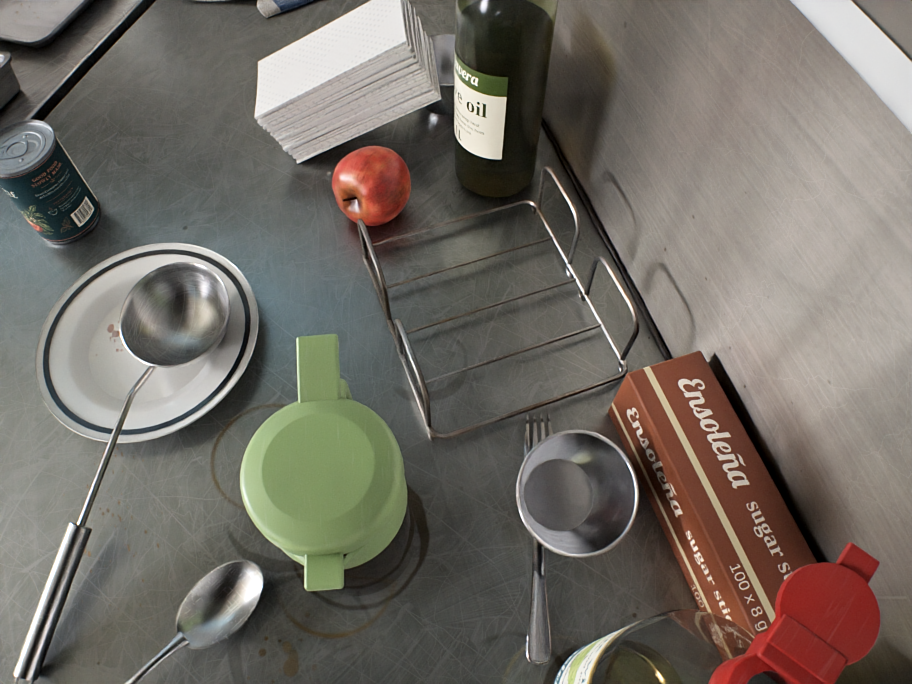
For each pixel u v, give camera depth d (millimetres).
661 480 468
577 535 477
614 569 477
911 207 285
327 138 656
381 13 599
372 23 599
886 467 341
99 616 461
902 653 358
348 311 588
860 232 320
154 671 444
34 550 484
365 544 351
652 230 536
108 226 640
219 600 466
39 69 764
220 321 561
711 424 458
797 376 400
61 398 529
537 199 650
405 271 609
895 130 282
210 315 570
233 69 753
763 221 394
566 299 593
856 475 367
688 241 486
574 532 484
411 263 613
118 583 473
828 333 362
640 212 548
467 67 528
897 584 351
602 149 586
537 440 516
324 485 342
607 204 607
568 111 636
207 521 497
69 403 527
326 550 333
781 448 435
